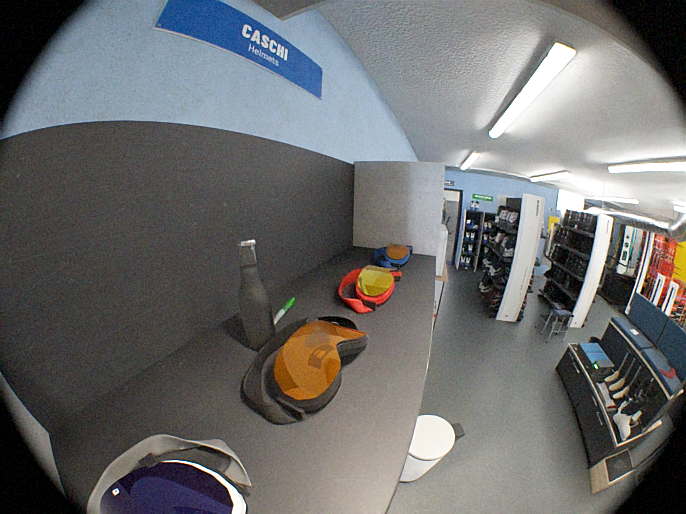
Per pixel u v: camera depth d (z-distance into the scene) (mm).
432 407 1527
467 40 479
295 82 468
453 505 583
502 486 586
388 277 505
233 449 151
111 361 163
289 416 206
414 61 766
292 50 404
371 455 165
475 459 914
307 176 626
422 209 895
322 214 752
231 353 315
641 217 1167
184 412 178
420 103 1325
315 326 307
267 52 336
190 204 302
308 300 522
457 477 807
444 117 1527
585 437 509
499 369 1829
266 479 124
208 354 301
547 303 3093
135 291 220
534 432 928
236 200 401
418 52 674
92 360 130
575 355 1231
